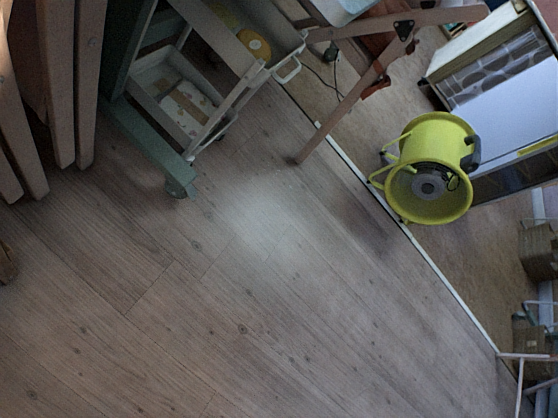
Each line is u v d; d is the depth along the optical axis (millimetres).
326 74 1604
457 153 1268
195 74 934
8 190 526
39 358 607
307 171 1279
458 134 1367
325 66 1625
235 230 993
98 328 695
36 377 591
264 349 919
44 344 621
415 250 1559
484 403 1531
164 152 792
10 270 549
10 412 538
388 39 854
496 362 1736
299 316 1029
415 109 2136
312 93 1475
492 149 1563
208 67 1148
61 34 325
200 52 1149
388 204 1547
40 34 312
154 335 761
